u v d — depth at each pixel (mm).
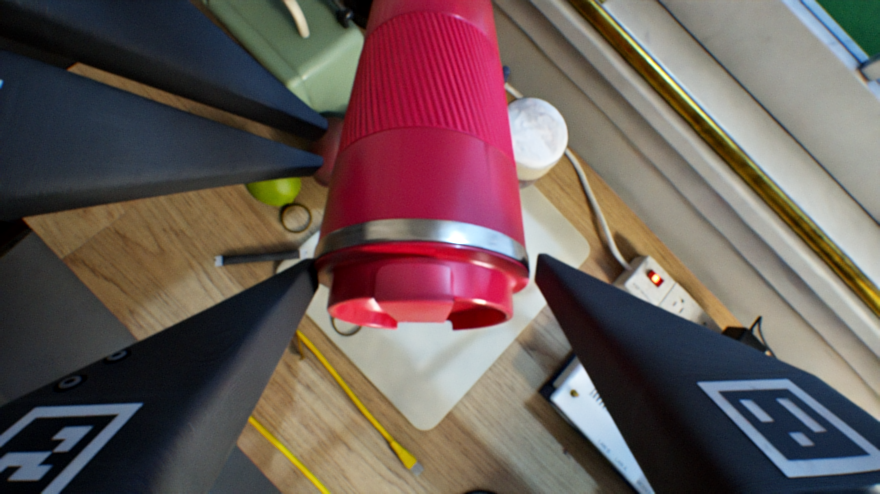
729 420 58
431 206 111
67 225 412
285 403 414
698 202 435
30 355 437
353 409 423
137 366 72
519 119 327
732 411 60
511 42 496
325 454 411
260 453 402
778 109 366
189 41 102
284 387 416
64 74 84
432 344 444
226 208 439
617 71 364
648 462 66
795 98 349
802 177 370
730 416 59
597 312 91
